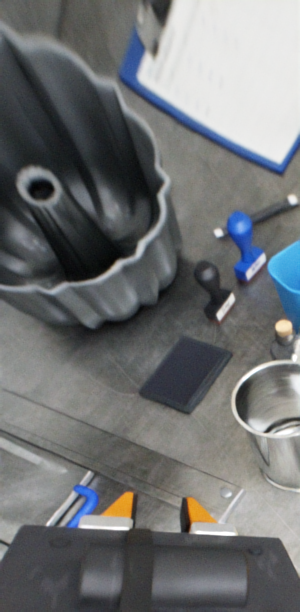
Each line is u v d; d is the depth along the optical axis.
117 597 0.122
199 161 0.620
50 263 0.603
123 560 0.125
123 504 0.198
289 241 0.571
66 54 0.524
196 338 0.552
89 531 0.156
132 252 0.586
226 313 0.554
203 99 0.629
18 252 0.601
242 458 0.500
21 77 0.547
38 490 0.493
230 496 0.473
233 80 0.627
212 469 0.501
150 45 0.647
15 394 0.548
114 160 0.570
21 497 0.494
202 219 0.599
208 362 0.527
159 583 0.125
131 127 0.515
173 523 0.474
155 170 0.495
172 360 0.534
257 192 0.597
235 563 0.136
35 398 0.561
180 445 0.515
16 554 0.136
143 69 0.647
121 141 0.543
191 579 0.128
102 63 0.661
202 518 0.199
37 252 0.608
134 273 0.495
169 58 0.644
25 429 0.532
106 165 0.579
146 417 0.532
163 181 0.493
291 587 0.150
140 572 0.121
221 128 0.619
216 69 0.633
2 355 0.585
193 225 0.599
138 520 0.480
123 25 0.663
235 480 0.494
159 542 0.159
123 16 0.665
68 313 0.521
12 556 0.135
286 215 0.582
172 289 0.577
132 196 0.586
